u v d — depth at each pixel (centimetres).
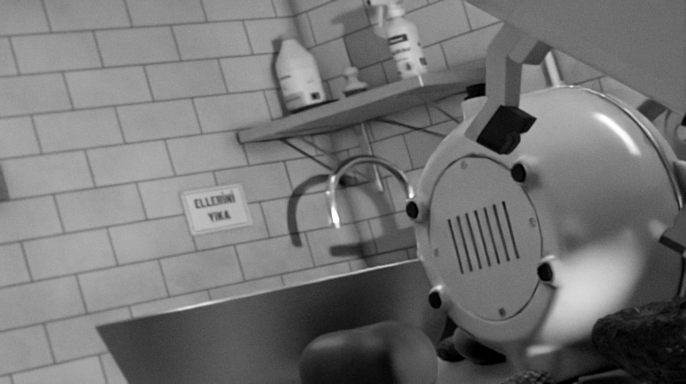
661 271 73.5
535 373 71.2
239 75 378.4
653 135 75.6
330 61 386.7
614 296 73.3
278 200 376.9
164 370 86.5
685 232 53.3
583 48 53.4
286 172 380.4
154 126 359.6
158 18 367.4
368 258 388.6
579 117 75.3
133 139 355.2
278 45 388.2
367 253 388.5
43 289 332.3
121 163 351.7
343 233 387.1
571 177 73.1
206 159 366.5
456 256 79.7
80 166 344.9
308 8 389.1
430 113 365.8
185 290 354.4
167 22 368.7
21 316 327.6
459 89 345.9
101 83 353.3
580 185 72.9
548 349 75.8
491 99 55.2
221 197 366.2
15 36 342.4
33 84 342.4
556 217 72.8
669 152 75.2
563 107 76.1
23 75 341.3
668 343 61.2
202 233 360.6
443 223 80.3
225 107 373.5
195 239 359.3
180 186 360.2
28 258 331.8
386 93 334.4
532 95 78.5
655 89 52.7
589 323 74.1
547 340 75.3
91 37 354.6
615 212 72.7
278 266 372.3
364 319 86.1
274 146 380.0
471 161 77.7
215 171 367.3
